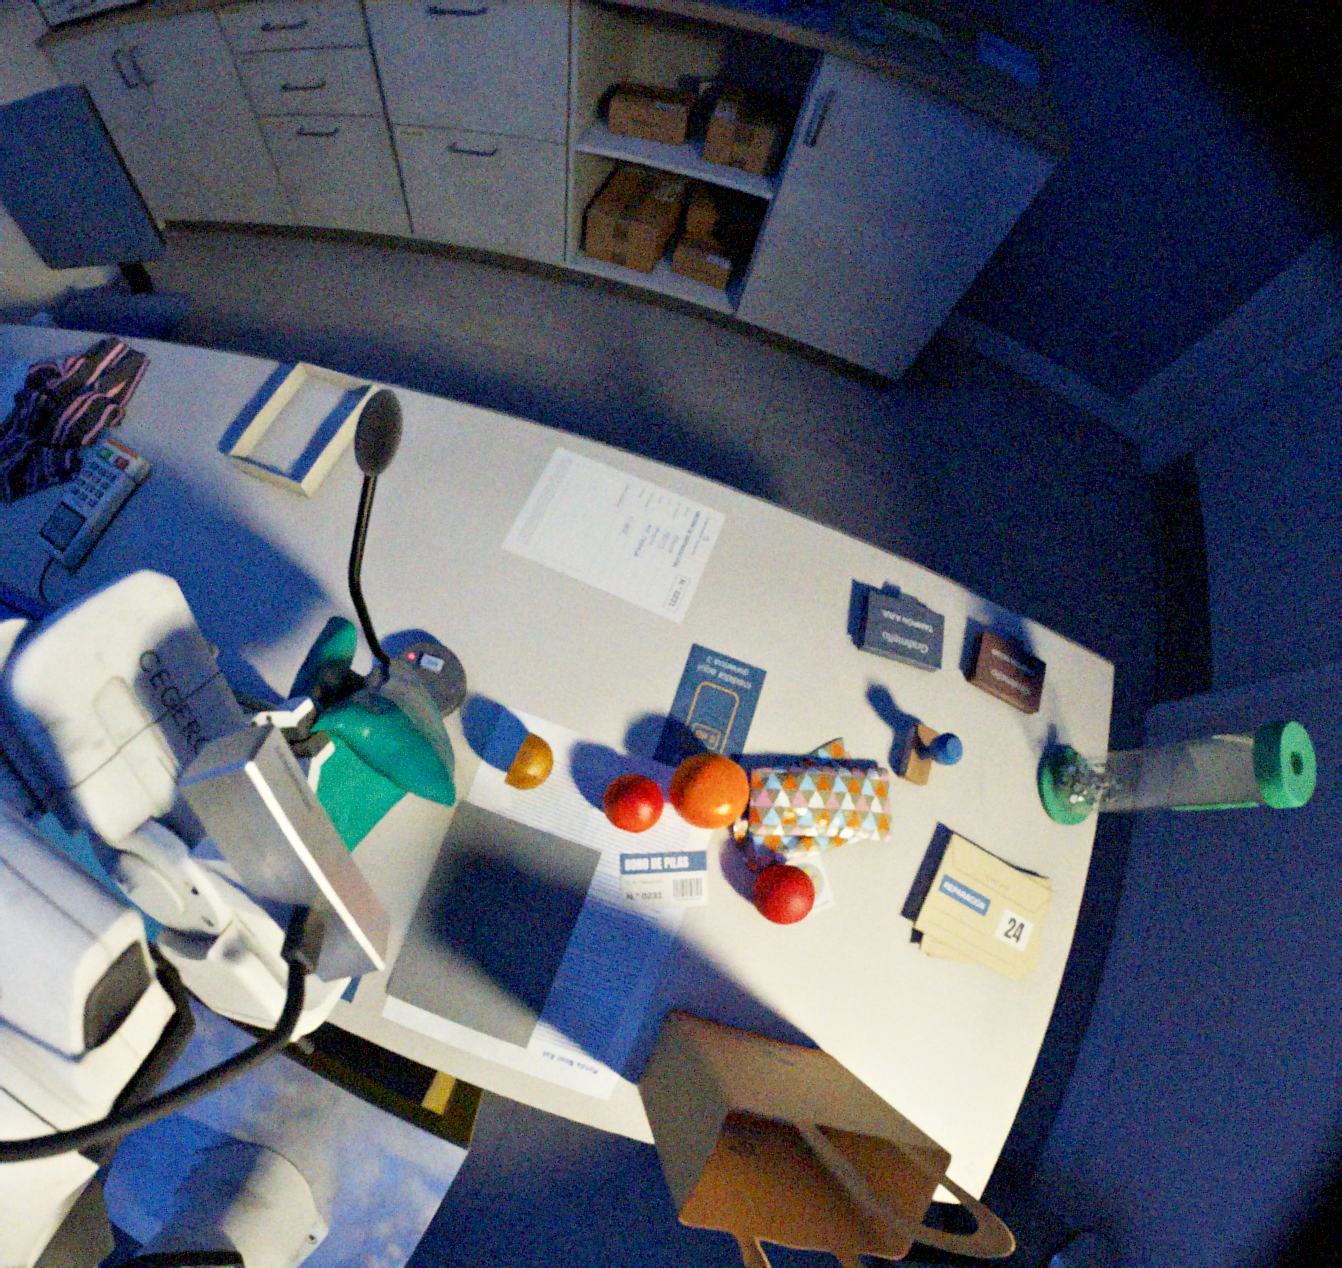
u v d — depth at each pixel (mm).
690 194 1491
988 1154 451
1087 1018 1137
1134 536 1439
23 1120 87
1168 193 795
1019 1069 471
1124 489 1478
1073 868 516
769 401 1504
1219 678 1103
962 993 492
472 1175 1092
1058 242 1102
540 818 532
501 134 1117
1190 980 901
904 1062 479
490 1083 481
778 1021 491
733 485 1442
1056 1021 1140
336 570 586
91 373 647
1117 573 1408
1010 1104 462
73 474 619
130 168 1374
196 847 167
